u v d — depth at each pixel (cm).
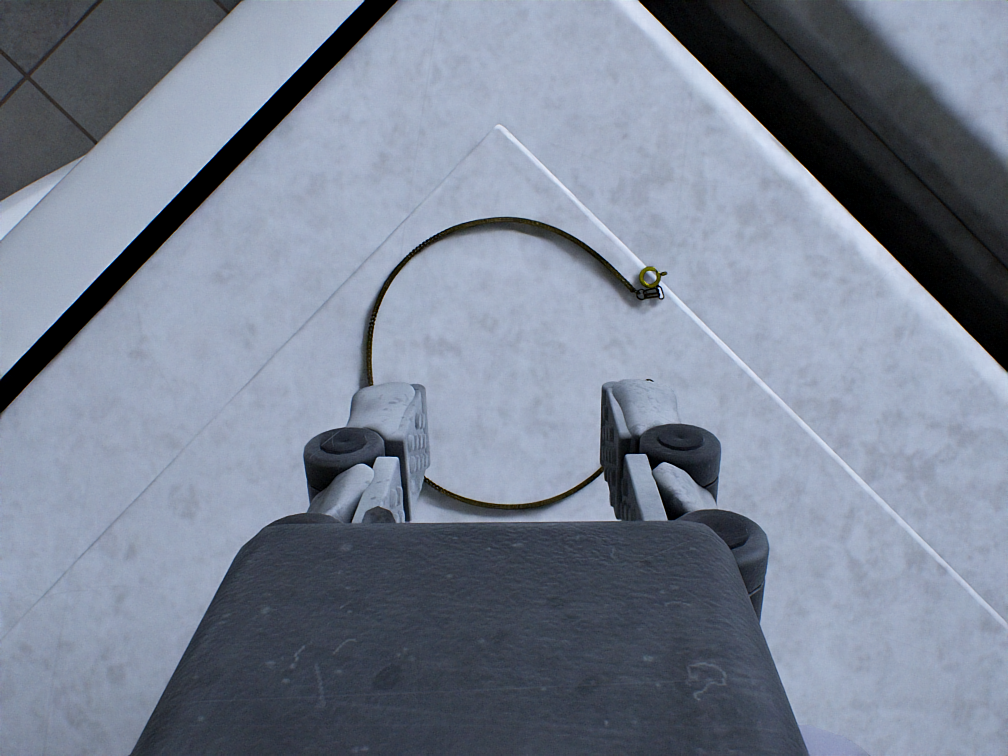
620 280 19.1
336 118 19.0
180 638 19.2
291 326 19.1
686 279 19.4
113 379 19.0
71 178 19.3
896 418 19.6
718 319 19.4
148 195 18.8
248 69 18.8
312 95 19.2
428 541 5.1
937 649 19.7
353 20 31.1
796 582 19.6
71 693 19.2
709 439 13.3
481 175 19.0
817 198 19.5
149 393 19.1
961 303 24.1
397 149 19.1
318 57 31.5
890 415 19.6
